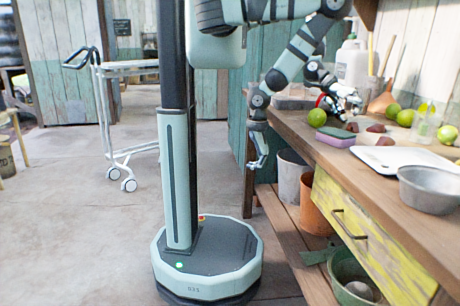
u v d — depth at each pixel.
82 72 3.768
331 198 0.758
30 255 1.667
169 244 1.312
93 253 1.695
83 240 1.802
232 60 0.891
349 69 1.389
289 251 1.358
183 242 1.289
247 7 0.696
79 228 1.914
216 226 1.500
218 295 1.210
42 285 1.463
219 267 1.237
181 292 1.220
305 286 1.165
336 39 1.646
